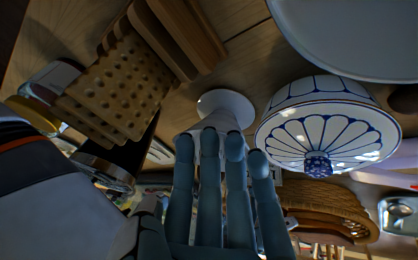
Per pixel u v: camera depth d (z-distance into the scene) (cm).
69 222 12.2
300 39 9.0
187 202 12.1
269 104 19.2
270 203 10.8
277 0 8.1
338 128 14.7
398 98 17.1
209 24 18.1
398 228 42.6
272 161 22.4
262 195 10.9
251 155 10.0
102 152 21.2
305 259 183.2
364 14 10.3
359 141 15.1
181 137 11.7
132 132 14.6
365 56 9.8
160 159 48.7
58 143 60.7
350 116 14.0
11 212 10.9
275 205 10.7
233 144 10.8
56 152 14.5
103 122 15.6
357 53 9.9
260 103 25.0
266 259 9.2
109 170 20.6
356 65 9.5
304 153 17.6
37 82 24.5
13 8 118.6
